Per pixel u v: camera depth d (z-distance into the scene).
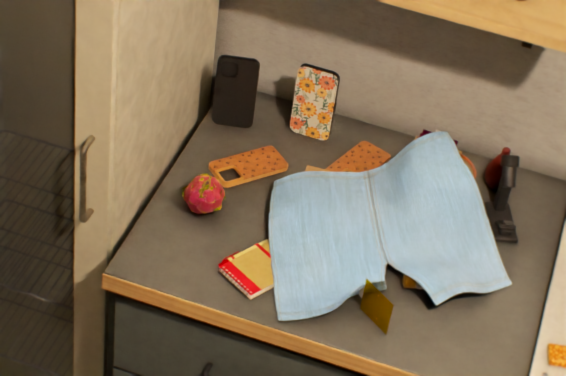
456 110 2.568
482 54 2.470
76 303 2.439
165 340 2.299
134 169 2.333
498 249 2.393
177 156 2.604
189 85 2.534
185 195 2.336
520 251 2.396
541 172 2.593
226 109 2.564
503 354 2.183
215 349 2.270
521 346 2.203
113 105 2.115
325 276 2.270
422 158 2.335
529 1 2.215
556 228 2.461
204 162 2.491
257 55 2.645
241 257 2.278
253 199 2.422
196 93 2.605
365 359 2.139
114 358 2.378
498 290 2.306
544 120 2.515
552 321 2.224
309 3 2.526
